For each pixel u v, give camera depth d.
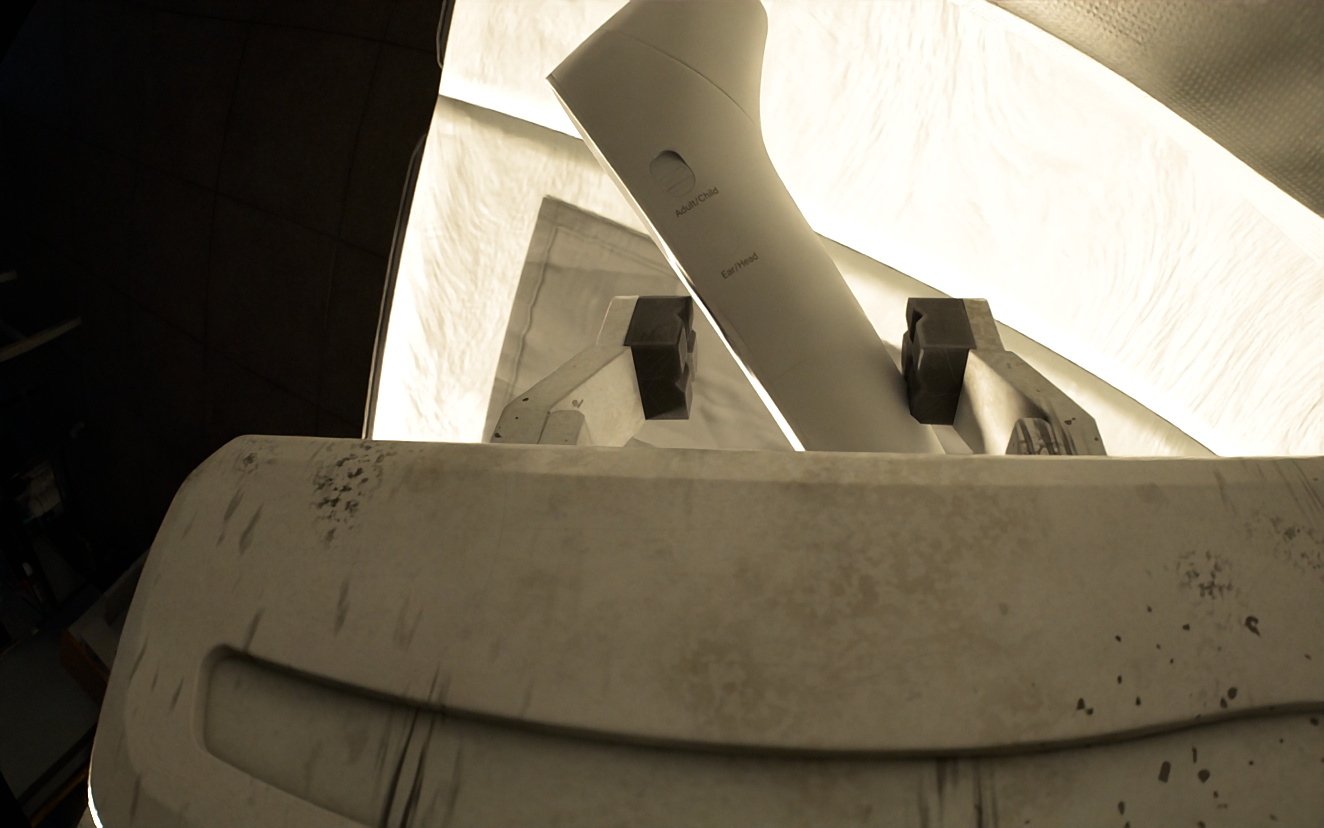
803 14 0.234
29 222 1.391
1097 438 0.087
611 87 0.116
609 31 0.118
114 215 1.295
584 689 0.065
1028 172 0.246
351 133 1.091
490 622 0.071
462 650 0.069
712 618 0.069
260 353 1.362
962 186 0.260
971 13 0.212
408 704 0.067
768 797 0.057
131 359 1.498
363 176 1.126
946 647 0.062
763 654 0.065
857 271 0.298
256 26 1.011
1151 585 0.062
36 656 1.658
